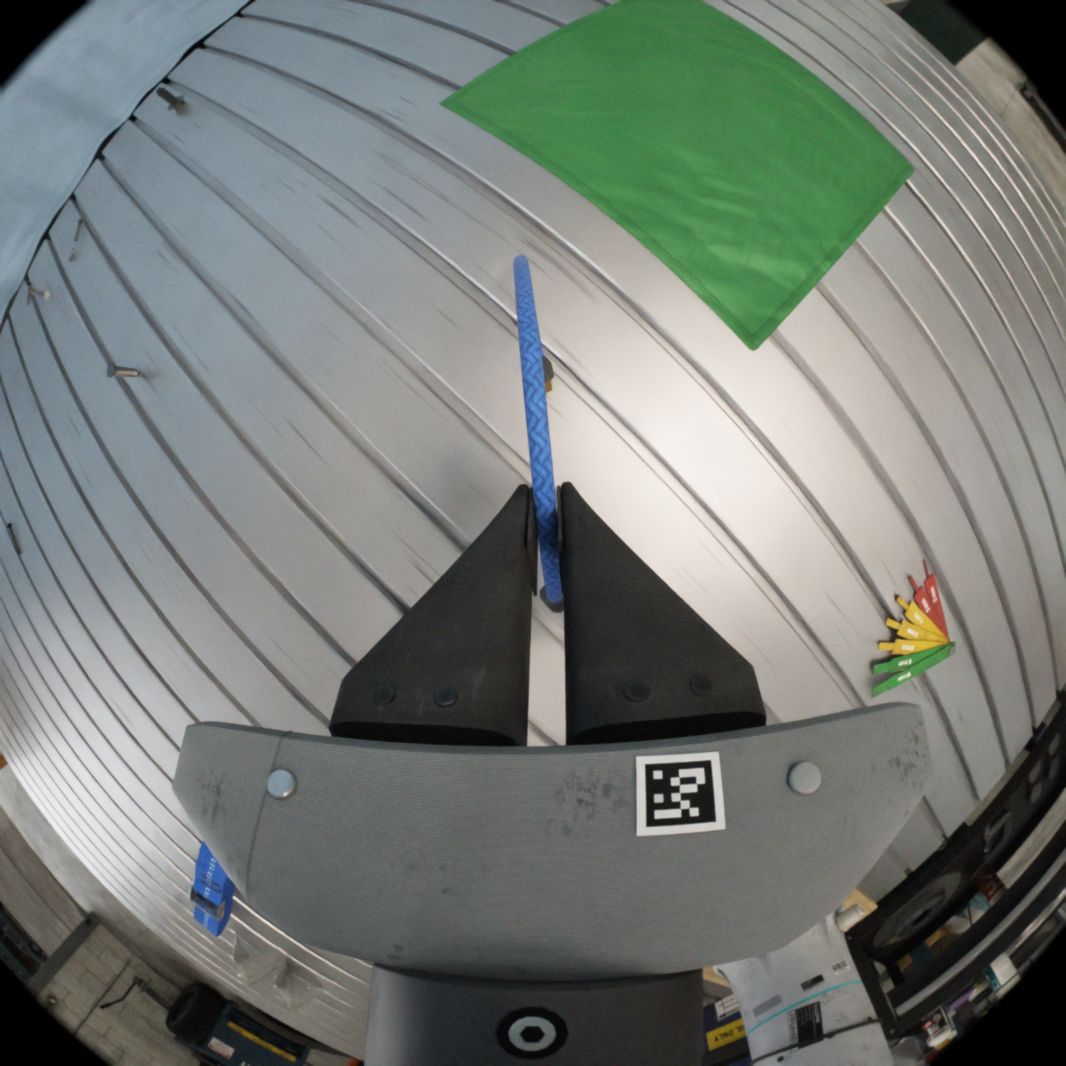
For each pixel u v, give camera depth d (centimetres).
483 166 27.0
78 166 26.3
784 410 28.0
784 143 24.6
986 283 24.1
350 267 28.6
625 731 8.2
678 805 6.1
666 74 24.4
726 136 25.1
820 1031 16.1
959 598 28.5
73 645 35.6
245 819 6.3
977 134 20.1
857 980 20.6
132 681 35.2
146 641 34.2
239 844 5.9
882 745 6.0
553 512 13.9
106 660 35.6
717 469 28.9
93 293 30.1
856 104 22.7
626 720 8.0
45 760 40.7
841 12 19.6
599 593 10.5
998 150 19.8
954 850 55.3
